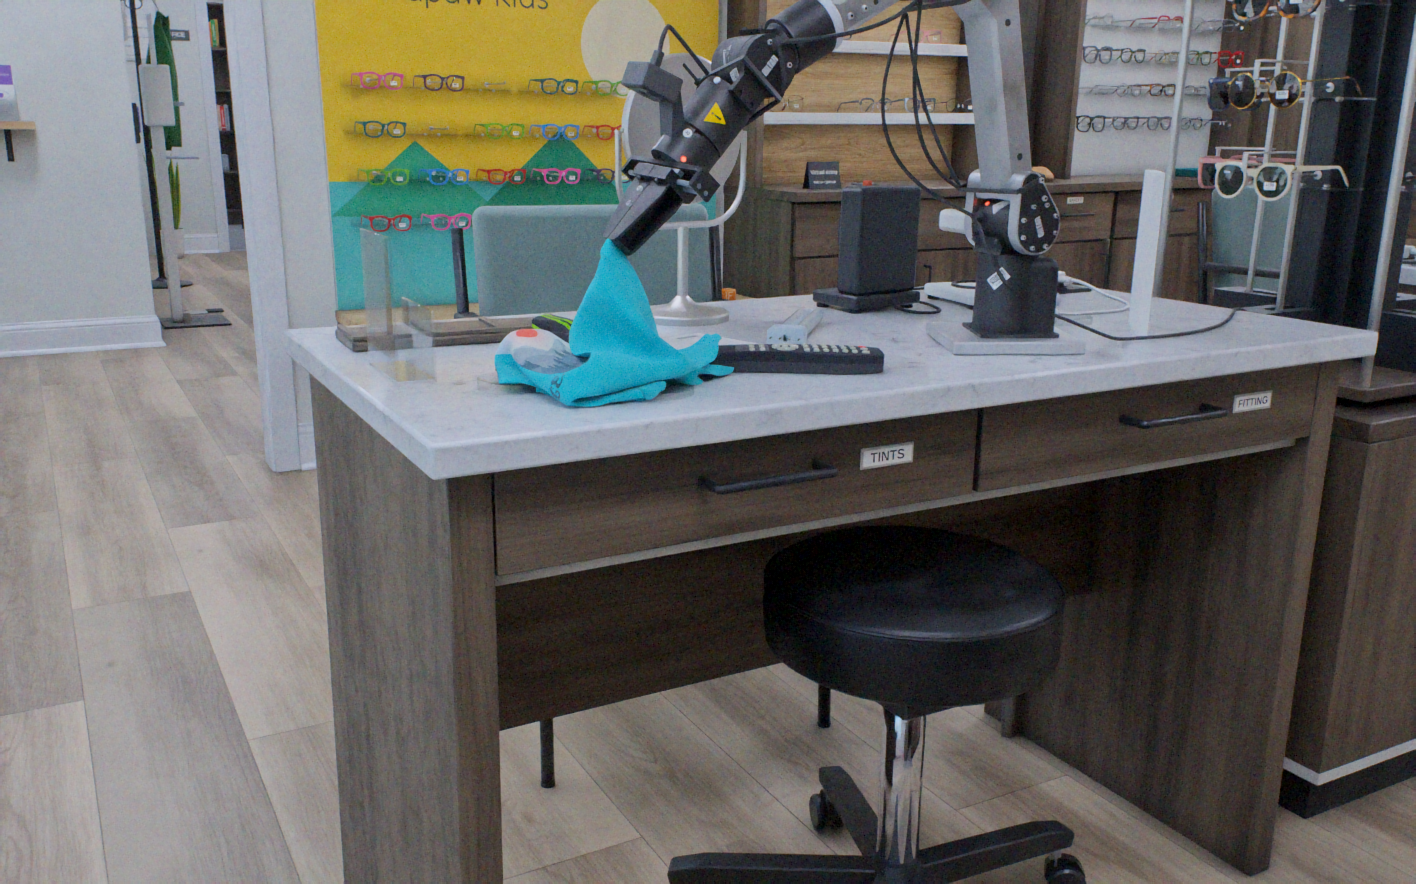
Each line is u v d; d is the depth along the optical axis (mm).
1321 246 1866
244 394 4550
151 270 7997
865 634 1269
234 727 2095
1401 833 1827
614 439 1039
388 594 1233
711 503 1140
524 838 1778
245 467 3618
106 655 2367
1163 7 4814
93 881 1678
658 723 2112
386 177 3374
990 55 1306
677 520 1126
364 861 1497
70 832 1790
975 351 1355
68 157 5140
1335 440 1710
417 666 1159
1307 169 1741
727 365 1247
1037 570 1404
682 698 2203
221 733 2074
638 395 1104
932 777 1954
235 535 3038
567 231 2178
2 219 5077
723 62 1191
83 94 5115
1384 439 1682
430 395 1133
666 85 1139
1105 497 1861
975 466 1302
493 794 1097
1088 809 1875
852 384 1201
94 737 2060
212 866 1712
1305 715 1803
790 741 2057
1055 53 4512
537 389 1134
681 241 1559
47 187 5128
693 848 1757
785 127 4120
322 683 2255
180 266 8225
